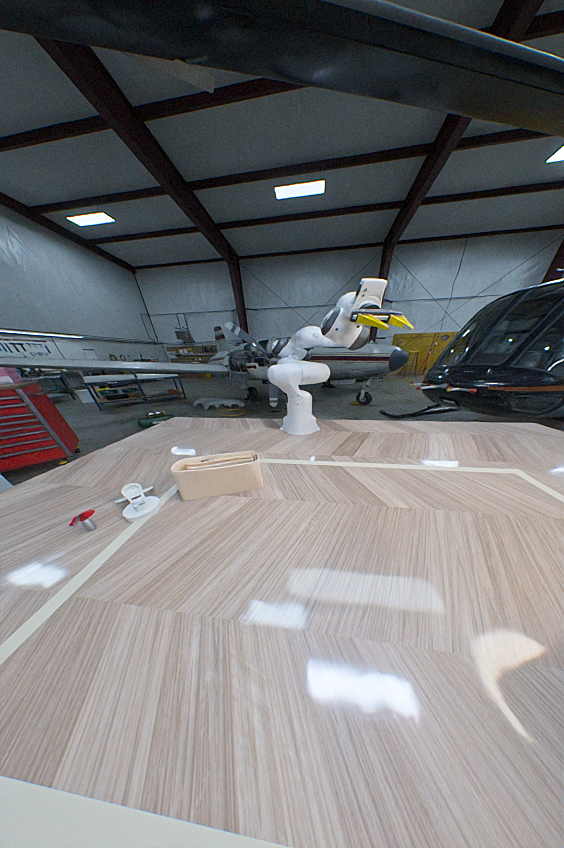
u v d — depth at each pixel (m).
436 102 0.958
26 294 5.864
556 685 0.202
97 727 0.185
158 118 3.668
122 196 5.333
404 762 0.166
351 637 0.240
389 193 5.415
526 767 0.163
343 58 0.756
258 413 3.744
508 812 0.147
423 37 0.732
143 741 0.178
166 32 0.638
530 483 0.510
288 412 0.848
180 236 7.022
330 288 8.476
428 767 0.164
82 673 0.217
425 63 0.803
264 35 0.672
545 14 2.711
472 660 0.220
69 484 0.552
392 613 0.261
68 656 0.230
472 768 0.163
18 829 0.145
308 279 8.417
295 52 0.724
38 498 0.498
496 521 0.399
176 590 0.293
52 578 0.313
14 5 0.555
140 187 5.166
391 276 8.002
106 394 4.568
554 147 4.333
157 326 10.267
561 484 0.504
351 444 0.757
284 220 6.202
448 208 5.938
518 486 0.500
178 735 0.180
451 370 1.906
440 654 0.225
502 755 0.168
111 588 0.298
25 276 5.834
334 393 5.530
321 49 0.724
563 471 0.558
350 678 0.210
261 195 5.413
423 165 4.653
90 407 4.550
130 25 0.615
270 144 4.201
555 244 6.980
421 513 0.423
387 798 0.153
